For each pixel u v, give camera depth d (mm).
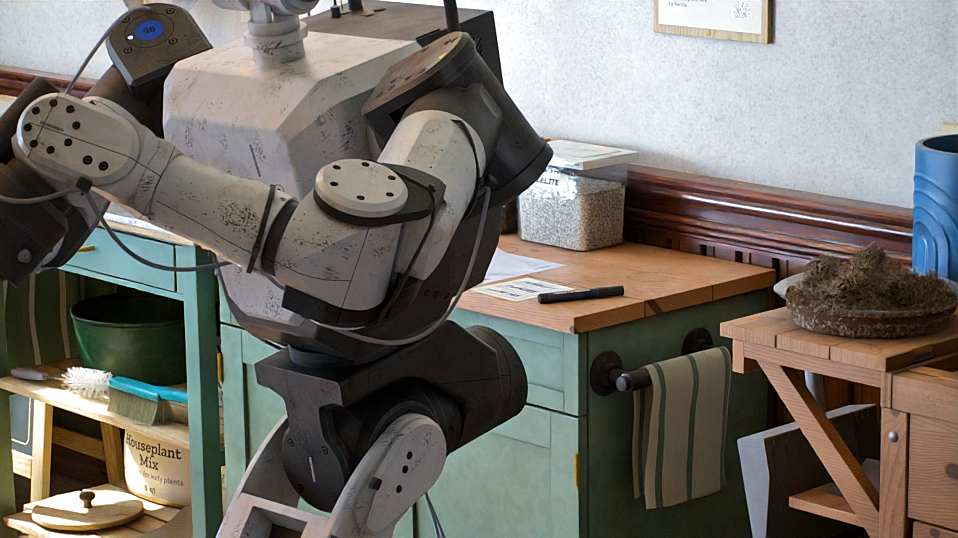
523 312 3564
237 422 4166
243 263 2037
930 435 2970
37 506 4780
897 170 3636
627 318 3567
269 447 2566
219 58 2441
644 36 3969
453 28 2389
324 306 2044
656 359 3646
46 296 4857
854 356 3033
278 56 2384
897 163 3634
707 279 3722
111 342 4623
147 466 4839
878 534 3063
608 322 3540
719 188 3856
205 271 4185
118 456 5116
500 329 3642
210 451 4251
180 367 4657
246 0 2382
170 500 4813
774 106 3791
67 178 2046
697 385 3593
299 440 2520
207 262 4185
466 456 3755
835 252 3723
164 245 4234
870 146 3666
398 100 2247
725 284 3709
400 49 2381
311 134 2307
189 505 4726
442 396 2578
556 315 3514
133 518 4724
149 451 4830
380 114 2260
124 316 4869
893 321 3079
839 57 3683
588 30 4060
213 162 2396
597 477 3593
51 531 4690
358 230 2009
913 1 3567
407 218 2024
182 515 4694
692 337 3688
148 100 2515
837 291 3110
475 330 2673
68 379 4576
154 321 4884
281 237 2015
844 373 3052
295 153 2311
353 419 2502
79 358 4730
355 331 2410
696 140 3921
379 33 2447
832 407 3782
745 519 3849
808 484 3378
